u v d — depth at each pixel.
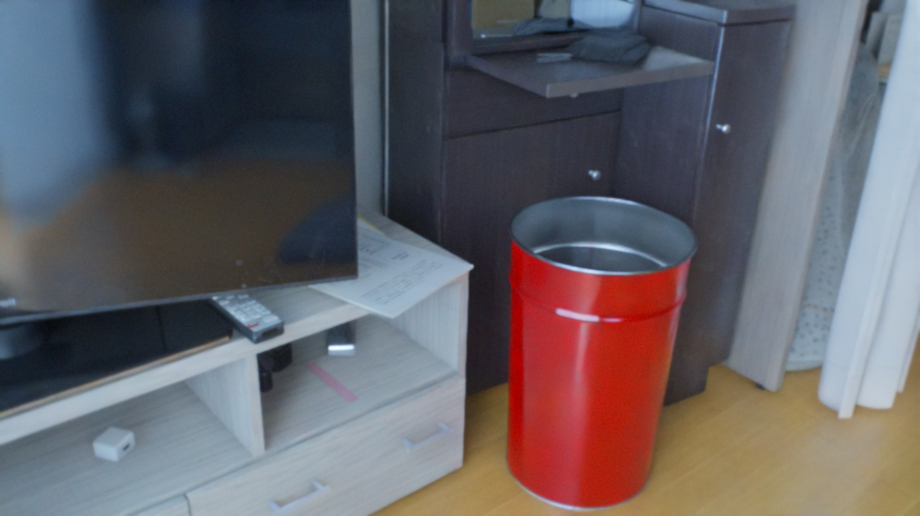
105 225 1.085
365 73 1.654
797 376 1.924
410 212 1.668
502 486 1.565
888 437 1.732
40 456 1.274
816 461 1.656
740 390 1.867
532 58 1.438
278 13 1.046
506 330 1.749
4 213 1.040
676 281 1.359
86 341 1.149
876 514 1.528
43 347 1.132
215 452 1.294
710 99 1.490
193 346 1.150
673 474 1.610
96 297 1.120
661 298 1.349
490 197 1.594
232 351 1.193
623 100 1.677
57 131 1.020
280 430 1.347
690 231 1.444
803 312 1.832
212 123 1.075
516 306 1.443
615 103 1.670
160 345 1.145
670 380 1.778
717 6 1.452
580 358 1.378
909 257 1.656
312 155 1.134
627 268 1.601
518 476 1.569
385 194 1.700
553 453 1.480
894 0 2.074
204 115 1.068
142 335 1.167
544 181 1.650
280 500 1.327
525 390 1.475
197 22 1.020
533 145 1.601
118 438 1.272
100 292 1.119
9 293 1.082
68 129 1.023
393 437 1.443
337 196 1.170
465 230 1.592
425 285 1.336
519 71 1.353
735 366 1.908
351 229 1.198
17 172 1.025
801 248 1.703
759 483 1.594
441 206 1.558
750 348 1.865
